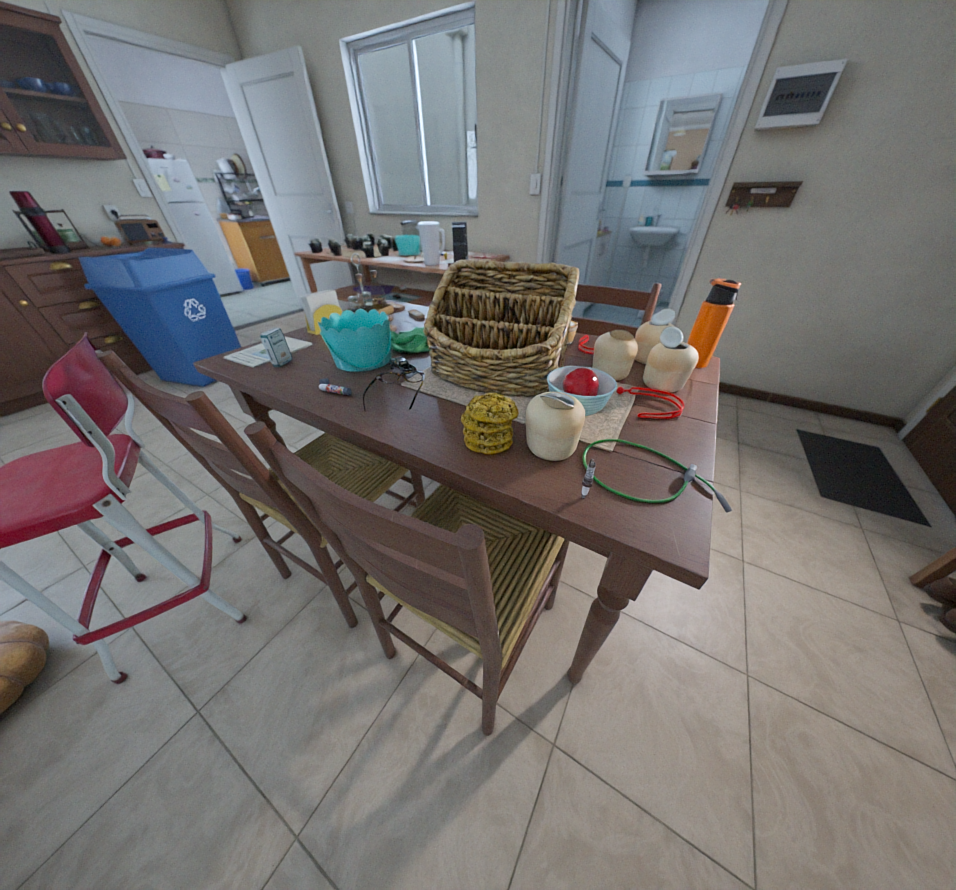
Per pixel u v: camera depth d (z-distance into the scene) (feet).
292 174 10.101
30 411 7.240
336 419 2.435
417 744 2.835
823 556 4.267
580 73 6.535
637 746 2.817
